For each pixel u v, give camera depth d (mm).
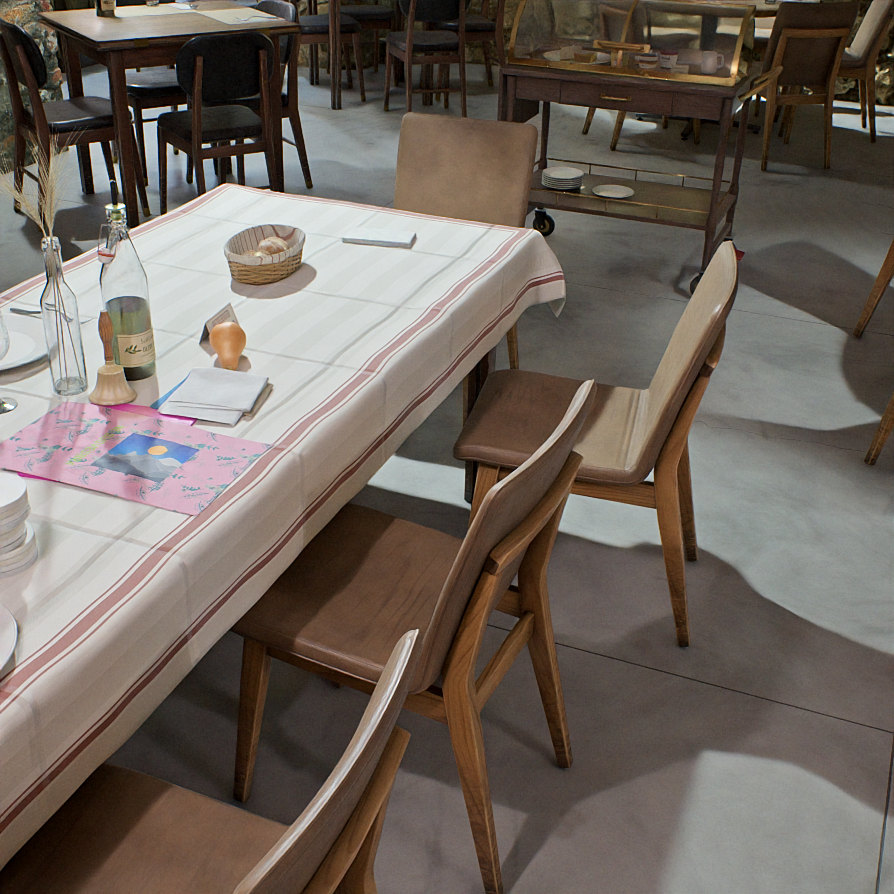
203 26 5076
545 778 2345
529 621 2180
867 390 3940
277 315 2444
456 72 8334
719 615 2829
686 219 4537
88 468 1867
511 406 2750
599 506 3254
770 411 3787
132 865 1560
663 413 2429
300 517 1976
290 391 2136
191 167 5790
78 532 1716
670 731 2472
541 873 2138
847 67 6651
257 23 5172
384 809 1485
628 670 2643
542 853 2178
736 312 4518
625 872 2144
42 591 1588
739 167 4791
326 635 1993
